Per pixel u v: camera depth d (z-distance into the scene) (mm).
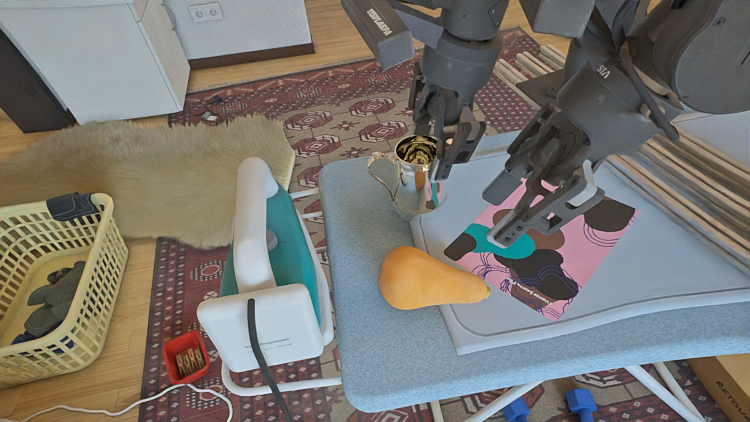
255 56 2740
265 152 2116
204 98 2516
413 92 574
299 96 2466
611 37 337
